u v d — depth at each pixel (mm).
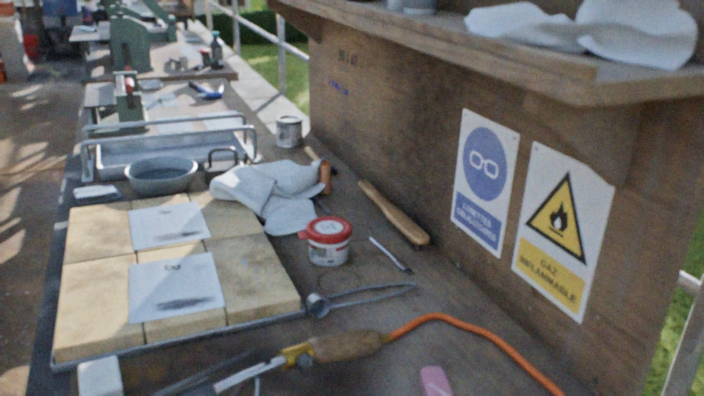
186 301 792
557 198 701
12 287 2226
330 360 677
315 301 807
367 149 1260
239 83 3478
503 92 776
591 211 651
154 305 782
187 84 2152
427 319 814
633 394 637
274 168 1209
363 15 775
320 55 1469
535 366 737
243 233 985
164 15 2871
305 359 636
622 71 462
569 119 532
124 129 1580
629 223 605
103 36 2247
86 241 945
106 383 646
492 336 774
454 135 910
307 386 693
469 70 845
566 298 711
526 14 599
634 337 620
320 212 1146
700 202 536
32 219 2769
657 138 558
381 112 1162
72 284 826
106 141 1260
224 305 786
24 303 2131
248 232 989
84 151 1252
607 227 634
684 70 472
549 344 759
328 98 1457
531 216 753
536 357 753
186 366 720
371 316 828
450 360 743
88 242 942
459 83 875
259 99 3132
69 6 7024
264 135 1600
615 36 538
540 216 736
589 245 661
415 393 686
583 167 653
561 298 720
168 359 731
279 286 835
